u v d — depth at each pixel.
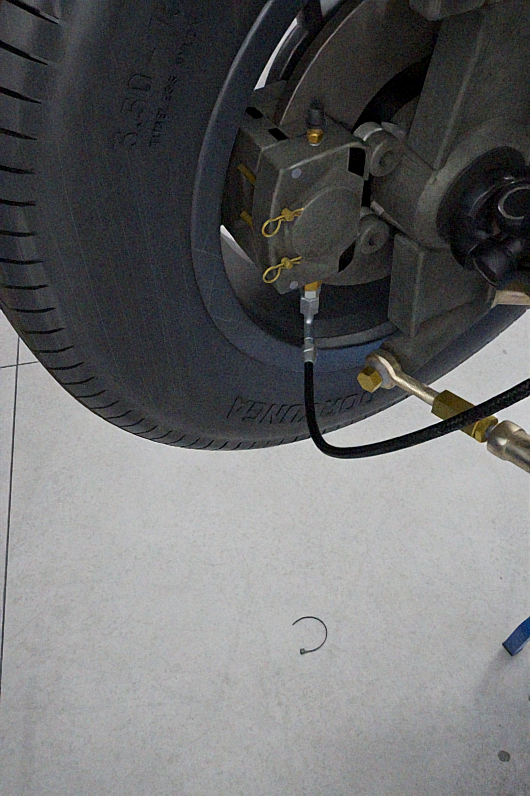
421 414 1.283
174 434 0.503
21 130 0.287
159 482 1.199
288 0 0.305
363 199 0.510
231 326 0.445
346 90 0.392
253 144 0.376
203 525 1.144
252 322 0.459
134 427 0.477
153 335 0.404
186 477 1.204
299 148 0.369
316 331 0.541
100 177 0.312
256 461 1.223
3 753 0.931
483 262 0.384
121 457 1.233
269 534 1.132
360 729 0.942
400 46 0.389
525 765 0.911
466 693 0.969
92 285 0.356
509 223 0.365
